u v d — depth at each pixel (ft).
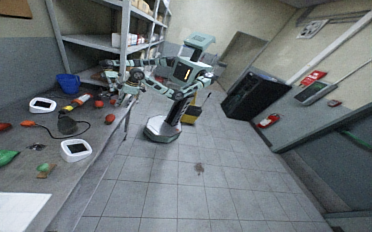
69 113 2.574
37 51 2.506
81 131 2.284
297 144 6.398
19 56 2.240
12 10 1.910
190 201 3.909
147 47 5.411
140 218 3.267
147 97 8.765
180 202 3.815
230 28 9.566
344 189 4.627
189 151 5.607
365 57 4.920
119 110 3.069
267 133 7.805
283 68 8.268
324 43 6.456
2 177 1.473
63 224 2.407
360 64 4.985
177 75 3.558
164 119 5.940
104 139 2.266
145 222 3.226
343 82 5.282
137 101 7.470
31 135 1.984
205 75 3.053
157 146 5.383
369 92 4.537
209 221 3.597
